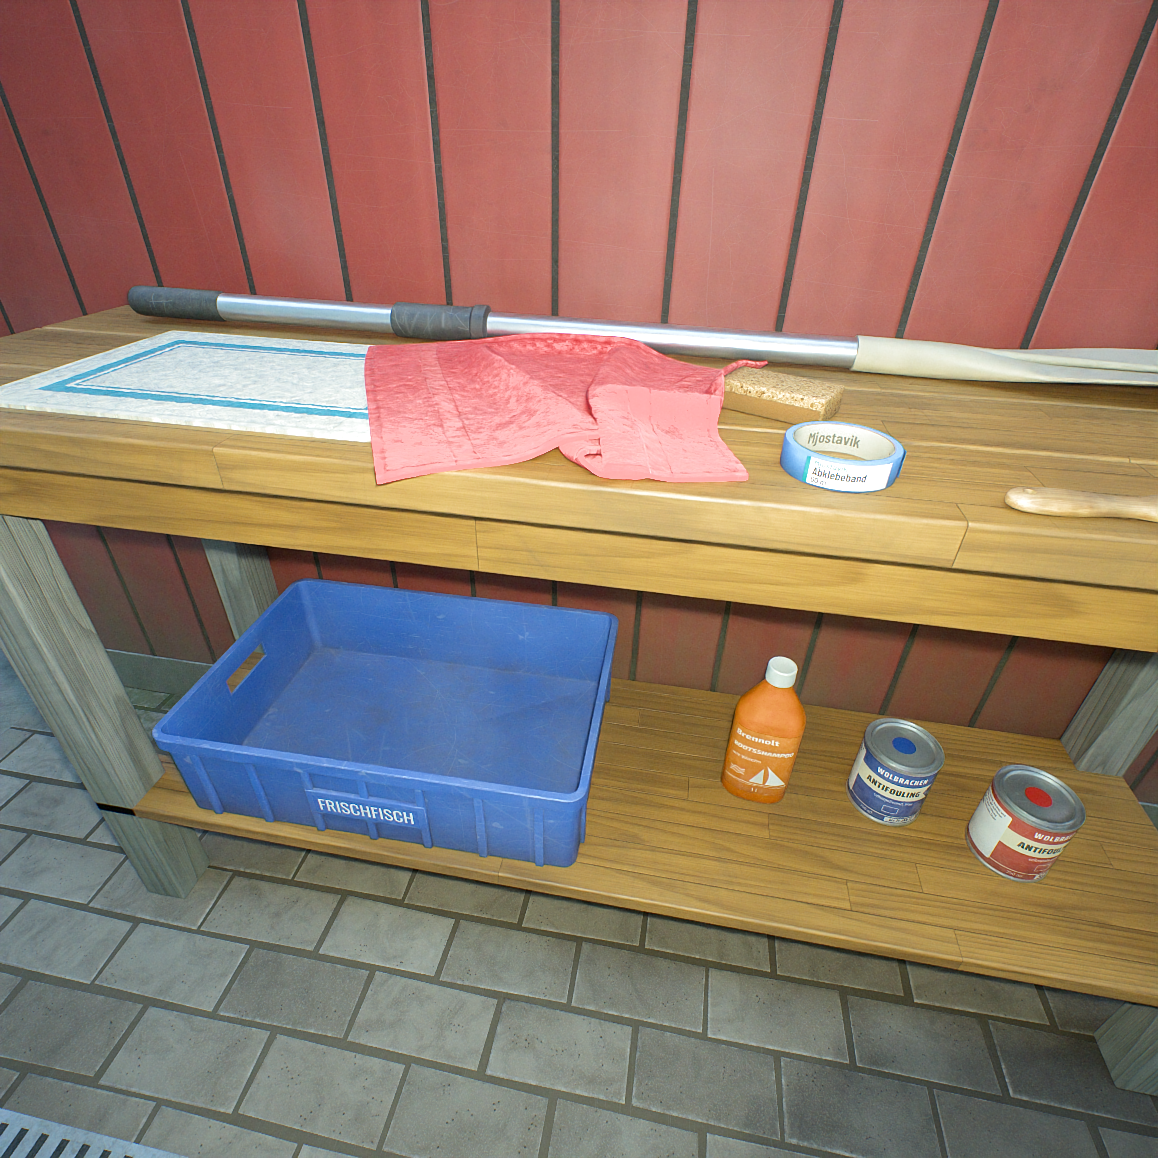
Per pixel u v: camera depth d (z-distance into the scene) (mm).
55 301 1025
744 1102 886
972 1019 979
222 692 1005
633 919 1094
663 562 592
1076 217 744
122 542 1281
